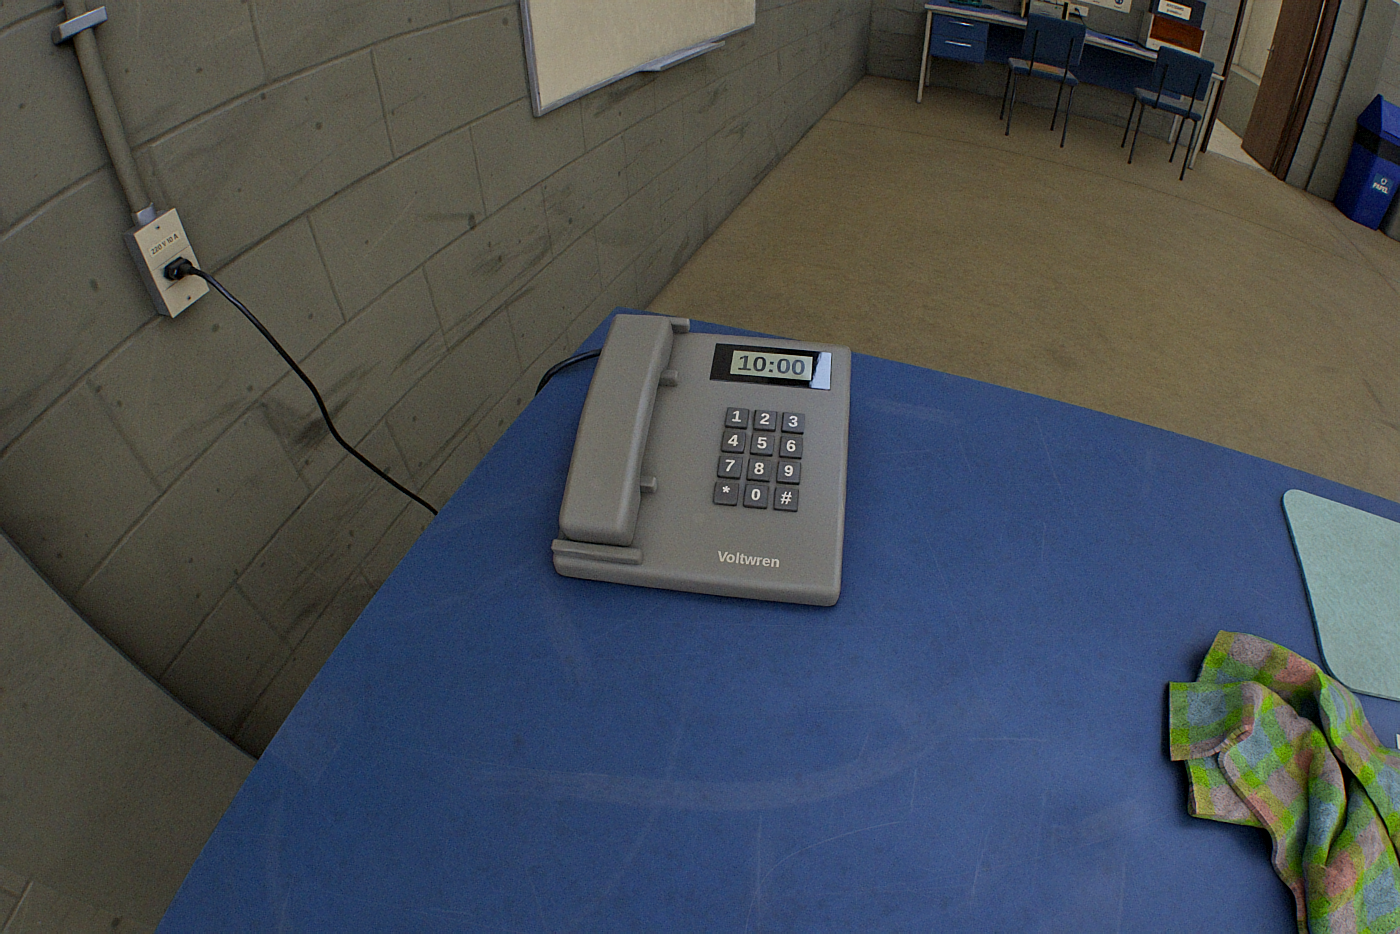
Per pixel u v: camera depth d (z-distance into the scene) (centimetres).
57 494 50.4
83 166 44.3
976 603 41.5
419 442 118.0
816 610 41.3
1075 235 261.6
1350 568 41.5
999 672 37.8
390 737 33.9
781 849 30.5
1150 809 30.6
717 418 46.4
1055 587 42.2
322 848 28.5
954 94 454.0
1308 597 40.2
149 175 53.0
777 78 271.1
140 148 50.5
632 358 44.8
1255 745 31.3
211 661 76.9
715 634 40.0
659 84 170.2
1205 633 38.8
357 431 101.1
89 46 37.5
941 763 33.8
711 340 49.9
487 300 127.6
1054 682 37.1
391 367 105.7
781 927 27.6
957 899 28.2
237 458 77.6
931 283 220.8
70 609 43.9
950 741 34.7
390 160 90.9
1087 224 272.7
